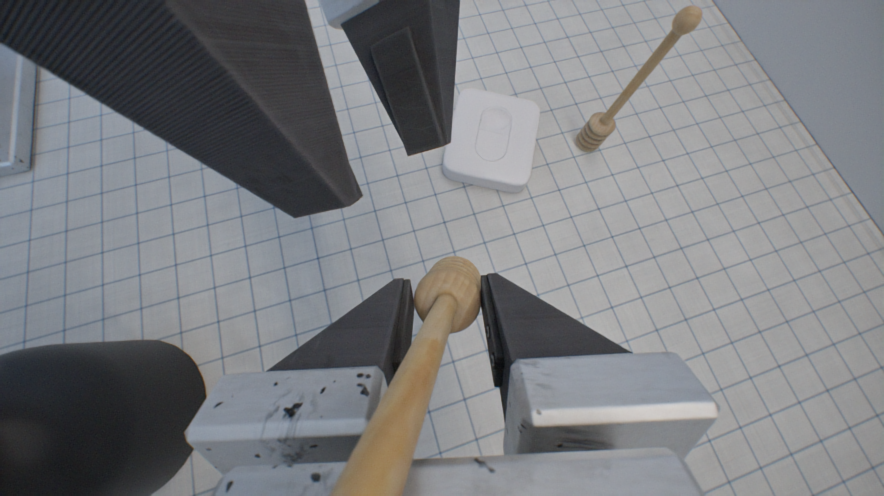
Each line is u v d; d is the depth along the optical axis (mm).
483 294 88
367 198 234
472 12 291
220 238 220
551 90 269
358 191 51
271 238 222
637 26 294
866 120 233
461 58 275
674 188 246
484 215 233
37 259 211
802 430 199
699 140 260
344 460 52
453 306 82
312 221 227
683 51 288
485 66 274
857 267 233
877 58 220
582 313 215
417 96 80
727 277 227
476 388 199
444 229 229
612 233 233
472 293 89
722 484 189
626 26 294
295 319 207
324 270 217
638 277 224
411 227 228
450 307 79
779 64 273
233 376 56
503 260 224
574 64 278
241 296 210
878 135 230
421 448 188
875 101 227
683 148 257
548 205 238
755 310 221
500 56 277
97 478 129
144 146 239
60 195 225
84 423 128
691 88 276
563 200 239
